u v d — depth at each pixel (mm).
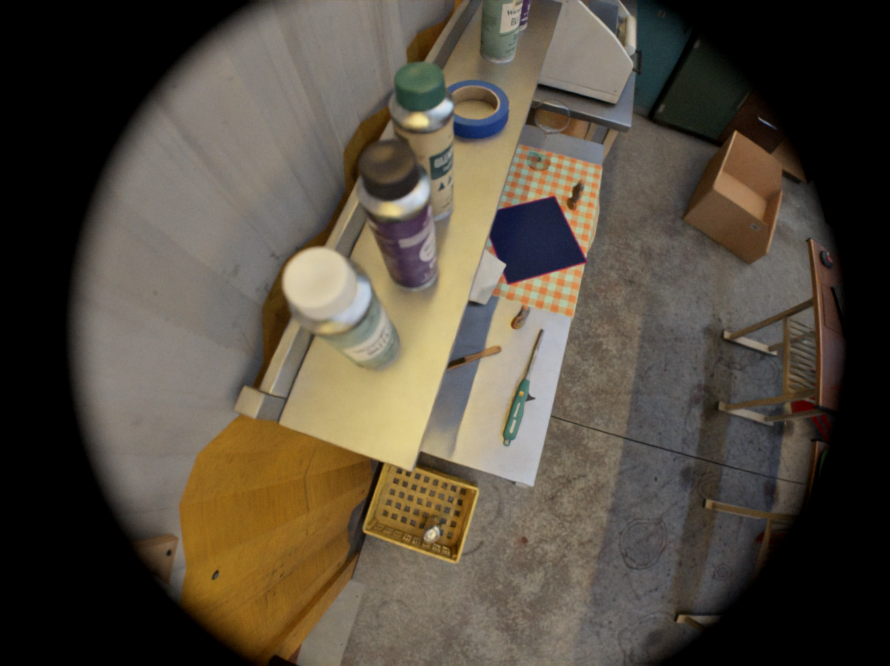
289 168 367
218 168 303
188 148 267
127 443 275
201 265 327
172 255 284
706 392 1618
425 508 1455
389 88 535
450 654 1283
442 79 303
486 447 739
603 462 1524
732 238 1784
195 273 315
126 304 224
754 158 1825
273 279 457
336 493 928
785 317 1322
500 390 776
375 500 1376
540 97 1014
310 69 380
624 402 1605
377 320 304
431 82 300
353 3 381
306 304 234
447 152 375
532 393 774
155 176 247
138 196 237
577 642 1293
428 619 1328
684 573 1369
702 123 1956
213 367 339
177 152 259
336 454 935
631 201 1949
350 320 262
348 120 510
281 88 310
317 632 1297
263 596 664
